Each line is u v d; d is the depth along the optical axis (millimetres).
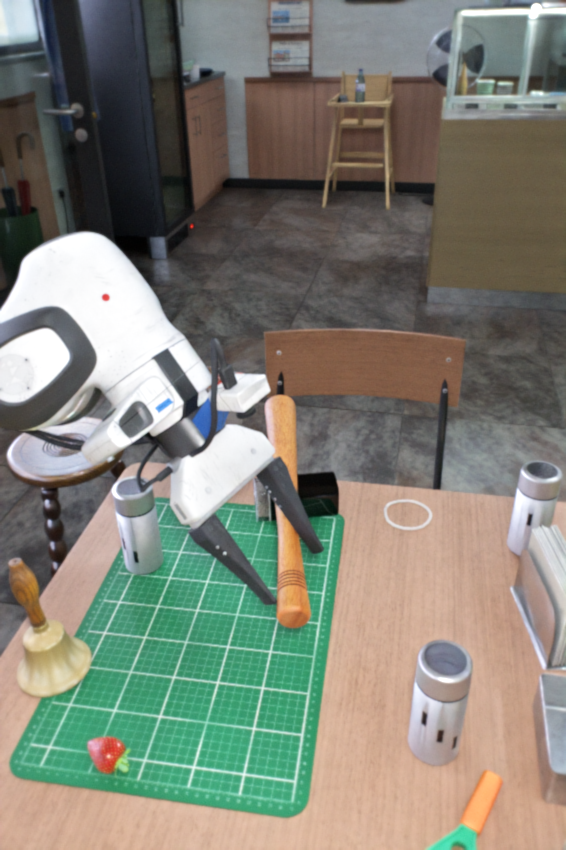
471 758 687
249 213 5281
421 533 974
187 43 5499
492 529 978
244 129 5747
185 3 5356
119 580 905
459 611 850
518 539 919
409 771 676
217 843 623
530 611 820
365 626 833
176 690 759
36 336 563
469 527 982
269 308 3664
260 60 5453
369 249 4473
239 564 614
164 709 739
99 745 670
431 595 873
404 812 643
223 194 5809
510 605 856
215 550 612
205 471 614
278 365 1460
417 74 5277
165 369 585
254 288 3920
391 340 1418
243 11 5302
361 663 787
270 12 5257
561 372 2980
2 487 2362
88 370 579
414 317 3520
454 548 946
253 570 620
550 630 760
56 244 577
